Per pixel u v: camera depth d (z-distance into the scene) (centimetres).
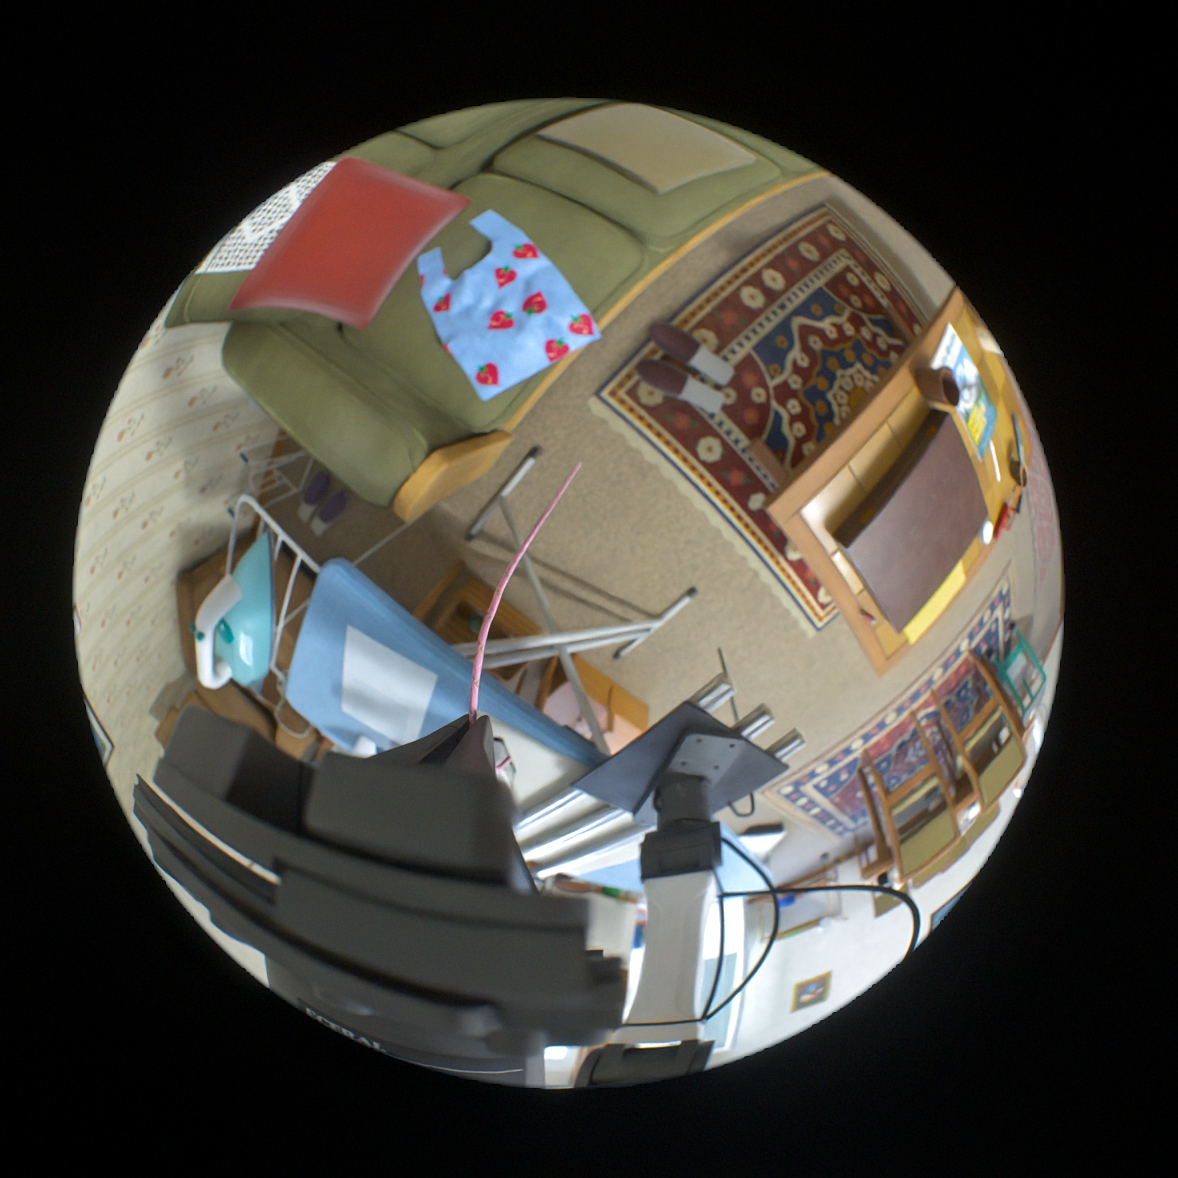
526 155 38.2
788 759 165.5
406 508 65.0
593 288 57.9
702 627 136.9
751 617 132.2
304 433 59.3
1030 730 49.7
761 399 97.1
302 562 150.0
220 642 40.6
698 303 86.1
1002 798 85.4
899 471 50.9
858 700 143.2
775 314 82.3
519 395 71.7
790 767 168.4
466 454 73.9
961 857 93.6
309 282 40.2
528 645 78.1
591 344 98.3
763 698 148.7
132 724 70.1
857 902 173.4
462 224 50.3
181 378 44.2
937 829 79.0
